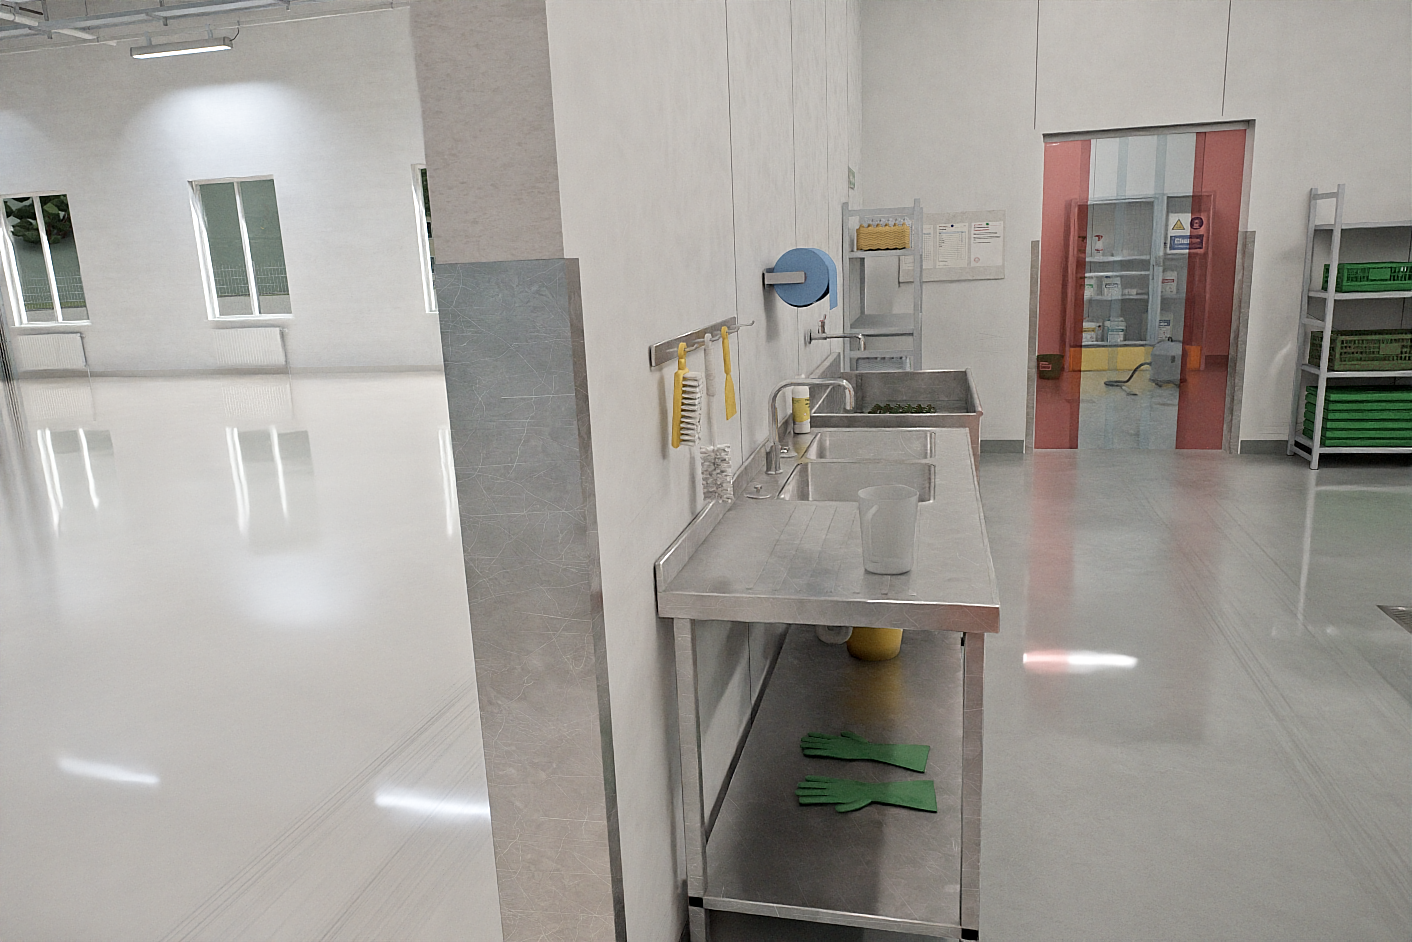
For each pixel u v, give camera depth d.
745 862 2.044
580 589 1.450
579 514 1.422
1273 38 5.985
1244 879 2.252
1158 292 10.643
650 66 1.738
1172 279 10.817
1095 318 11.416
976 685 1.709
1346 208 6.098
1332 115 6.004
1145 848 2.382
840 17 5.119
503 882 1.607
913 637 3.182
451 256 1.382
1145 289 10.683
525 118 1.312
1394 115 5.929
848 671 2.948
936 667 2.948
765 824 2.177
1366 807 2.510
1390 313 6.172
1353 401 5.964
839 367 4.702
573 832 1.552
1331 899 2.172
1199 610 3.873
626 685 1.633
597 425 1.481
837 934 2.131
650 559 1.766
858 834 2.125
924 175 6.636
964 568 1.850
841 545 2.022
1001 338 6.759
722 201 2.333
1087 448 6.960
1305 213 6.157
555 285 1.351
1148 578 4.261
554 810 1.551
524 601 1.477
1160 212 10.460
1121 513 5.283
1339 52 5.922
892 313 6.893
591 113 1.443
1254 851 2.352
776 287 2.883
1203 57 6.095
